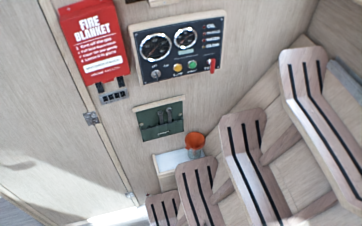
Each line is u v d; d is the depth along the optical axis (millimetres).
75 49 630
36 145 986
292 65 696
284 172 866
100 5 559
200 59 779
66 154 1094
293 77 708
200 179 1185
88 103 871
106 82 754
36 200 1378
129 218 1782
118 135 1085
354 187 568
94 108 901
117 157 1227
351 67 642
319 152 632
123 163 1287
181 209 1404
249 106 1015
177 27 654
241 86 988
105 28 598
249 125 936
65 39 628
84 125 968
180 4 623
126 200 1672
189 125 1145
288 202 845
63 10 553
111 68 723
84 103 883
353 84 633
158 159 1279
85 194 1462
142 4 601
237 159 954
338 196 588
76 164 1180
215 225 1117
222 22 663
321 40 722
